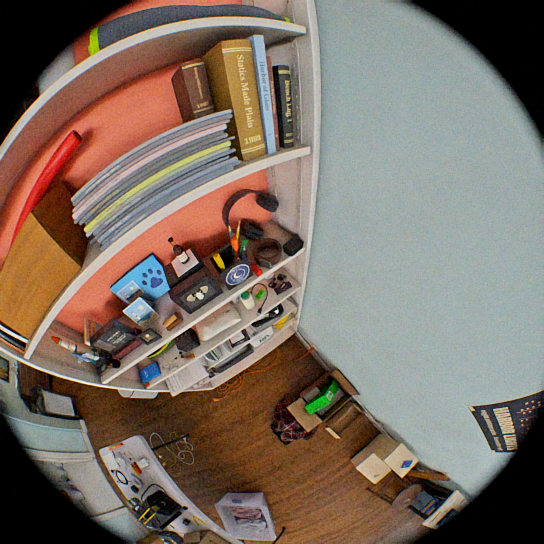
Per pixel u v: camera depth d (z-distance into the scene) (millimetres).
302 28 87
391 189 253
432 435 362
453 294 220
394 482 551
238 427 1209
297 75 200
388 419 787
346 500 569
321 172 378
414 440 541
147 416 1210
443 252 214
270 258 554
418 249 265
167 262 535
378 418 959
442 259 222
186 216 476
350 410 1192
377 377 678
